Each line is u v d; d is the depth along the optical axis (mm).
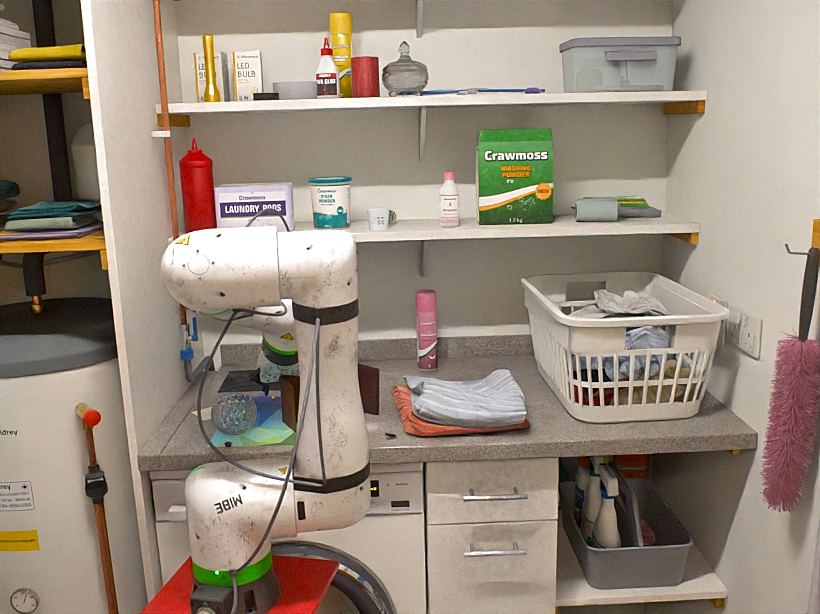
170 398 1866
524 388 1950
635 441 1626
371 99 1820
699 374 1679
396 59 2051
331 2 2014
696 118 1914
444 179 1929
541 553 1716
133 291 1623
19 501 1691
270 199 1905
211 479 1263
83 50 1544
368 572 1728
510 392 1717
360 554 1726
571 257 2182
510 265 2182
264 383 1810
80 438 1716
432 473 1666
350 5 2017
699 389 1754
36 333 1704
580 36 2051
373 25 2030
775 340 1549
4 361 1621
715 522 1871
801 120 1420
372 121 2085
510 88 2076
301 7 2015
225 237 1146
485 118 2091
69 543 1742
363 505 1308
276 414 1813
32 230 1699
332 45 1946
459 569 1719
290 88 1908
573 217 2090
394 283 2184
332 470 1255
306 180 2114
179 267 1120
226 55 1963
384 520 1709
